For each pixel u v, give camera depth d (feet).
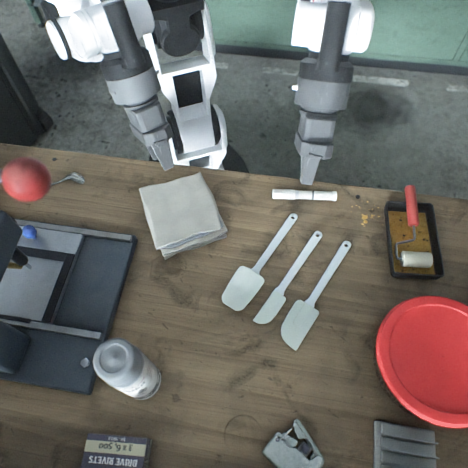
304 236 2.986
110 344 2.007
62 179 3.249
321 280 2.801
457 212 3.048
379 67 7.797
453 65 7.326
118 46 2.193
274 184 3.198
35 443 2.410
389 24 6.865
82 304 2.704
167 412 2.470
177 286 2.834
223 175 3.248
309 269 2.868
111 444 2.265
